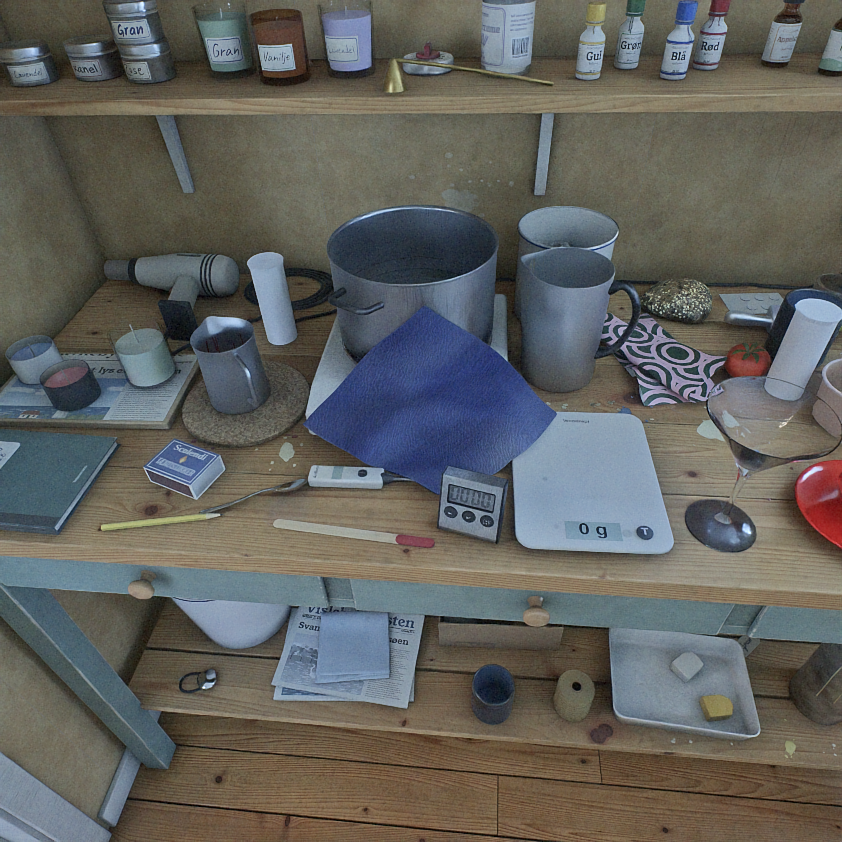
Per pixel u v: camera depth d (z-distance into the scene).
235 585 0.775
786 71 0.781
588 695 1.134
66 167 1.064
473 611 0.763
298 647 1.292
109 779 1.270
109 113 0.799
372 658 1.260
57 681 1.098
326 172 1.027
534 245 0.894
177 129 1.002
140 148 1.029
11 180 0.945
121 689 1.160
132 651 1.337
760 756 1.122
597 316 0.792
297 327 1.014
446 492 0.668
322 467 0.758
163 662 1.292
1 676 0.966
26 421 0.846
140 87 0.826
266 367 0.920
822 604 0.641
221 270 1.044
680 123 0.925
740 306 1.016
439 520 0.687
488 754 1.357
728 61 0.826
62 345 0.998
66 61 0.948
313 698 1.220
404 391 0.789
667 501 0.720
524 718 1.185
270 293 0.915
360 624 1.311
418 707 1.206
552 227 0.997
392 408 0.757
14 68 0.827
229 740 1.396
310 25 0.884
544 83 0.766
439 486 0.726
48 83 0.853
